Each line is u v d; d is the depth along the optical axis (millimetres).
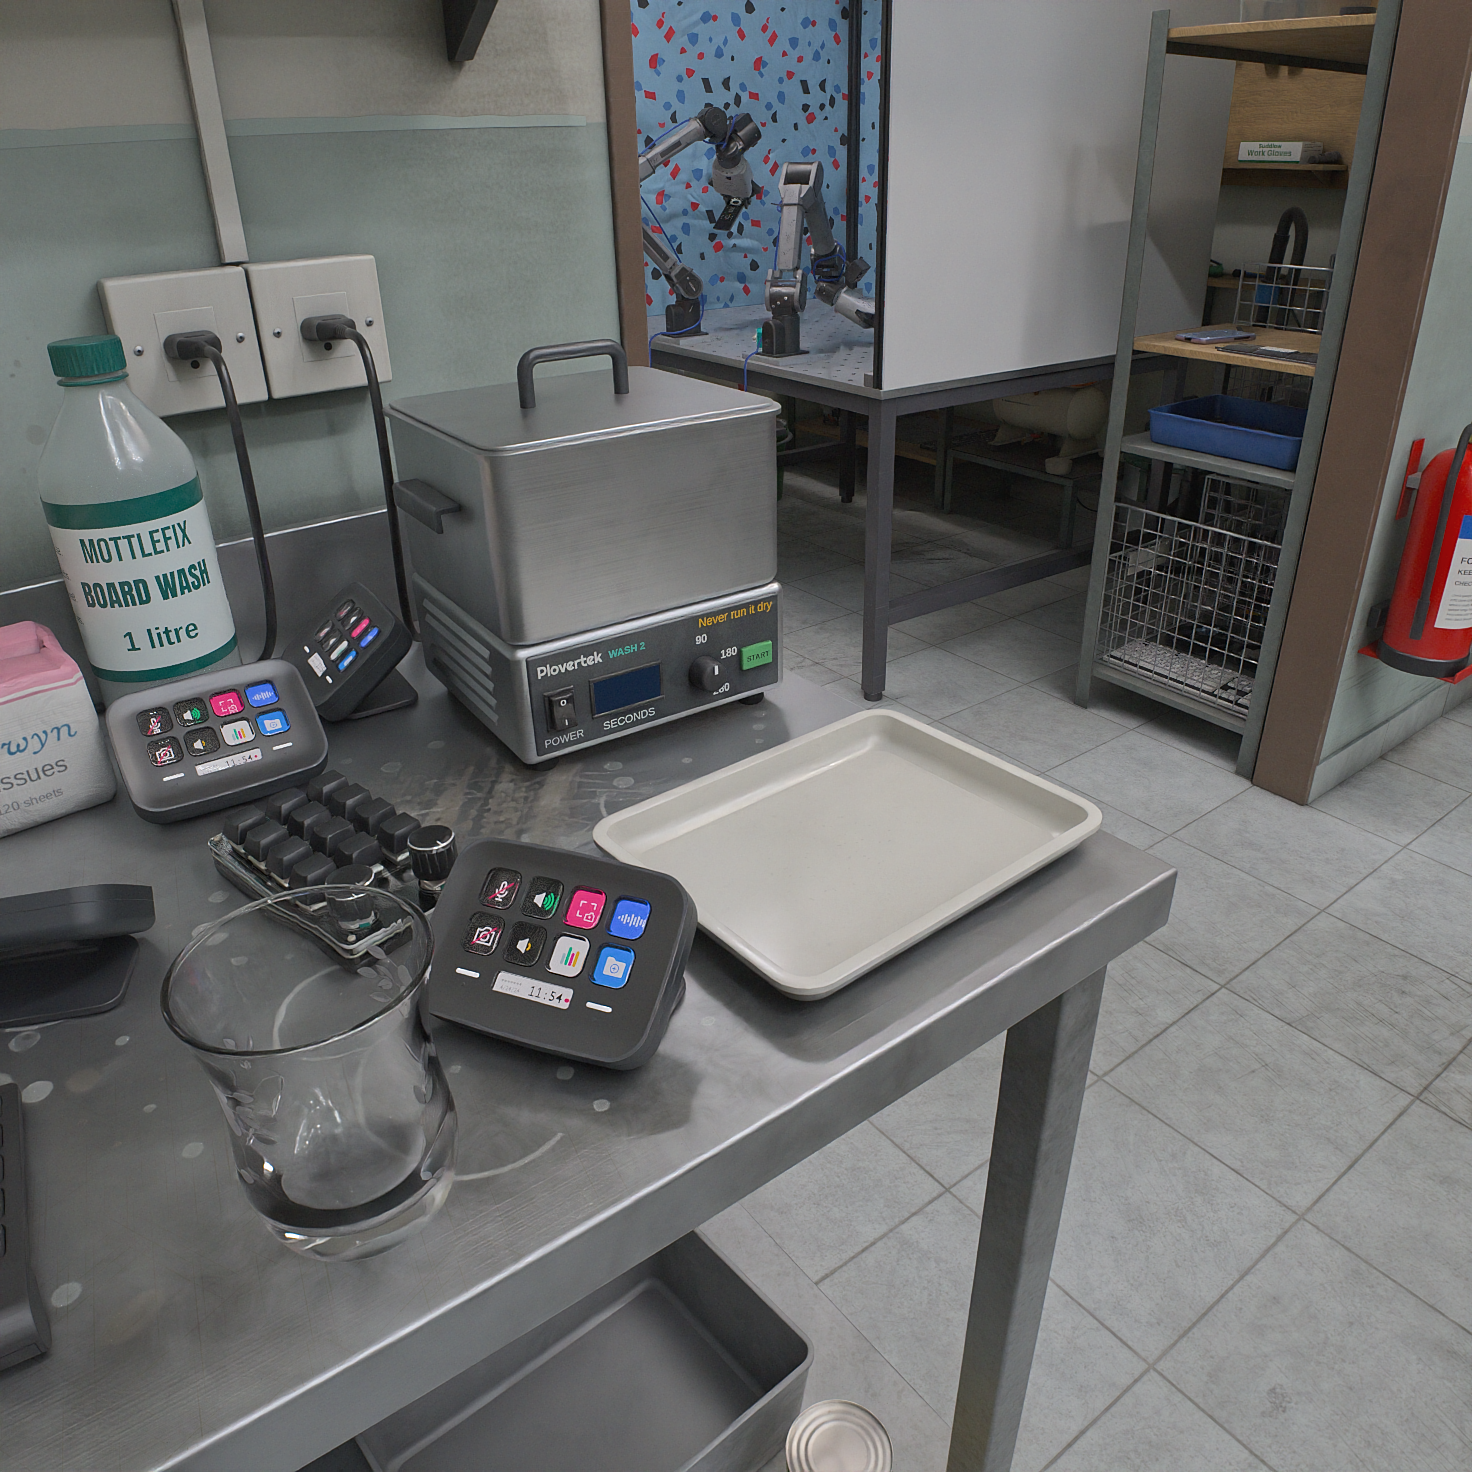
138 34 622
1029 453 3676
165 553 621
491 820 588
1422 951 1716
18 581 691
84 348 580
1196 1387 1113
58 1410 304
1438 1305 1178
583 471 564
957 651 2796
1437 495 1793
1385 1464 1029
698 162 3219
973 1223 1305
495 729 641
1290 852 1973
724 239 3364
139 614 626
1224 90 2434
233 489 752
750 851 551
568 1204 370
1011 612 3021
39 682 566
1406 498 1900
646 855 550
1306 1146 1386
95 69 616
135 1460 292
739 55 3161
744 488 624
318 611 794
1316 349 2031
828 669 2717
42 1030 448
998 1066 1533
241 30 653
